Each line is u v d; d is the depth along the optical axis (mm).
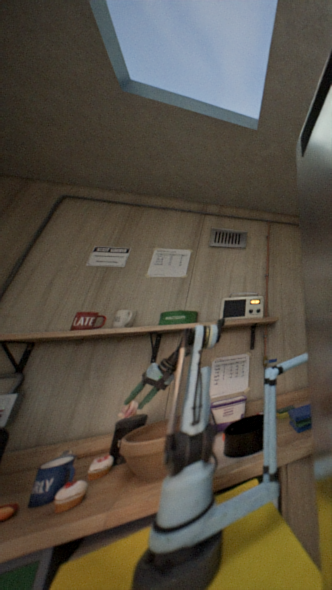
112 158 1109
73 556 442
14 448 698
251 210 1721
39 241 1024
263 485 457
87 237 1131
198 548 343
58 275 999
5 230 978
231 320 1084
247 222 1649
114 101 859
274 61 821
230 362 1157
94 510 475
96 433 816
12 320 853
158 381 653
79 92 805
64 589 320
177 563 324
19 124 867
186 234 1392
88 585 327
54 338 806
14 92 758
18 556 382
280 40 762
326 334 352
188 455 402
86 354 916
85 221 1162
